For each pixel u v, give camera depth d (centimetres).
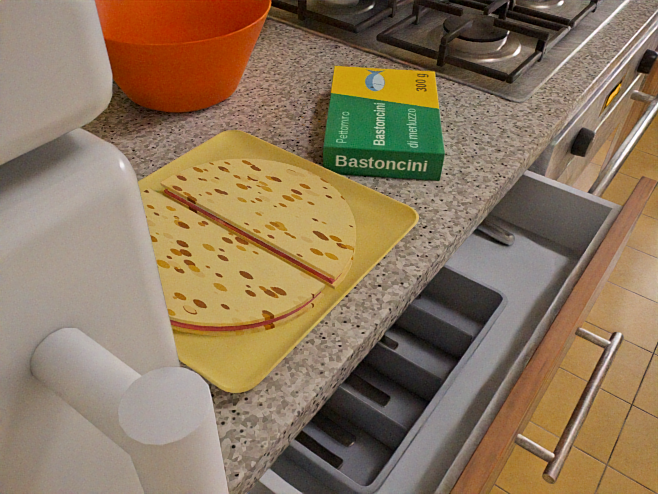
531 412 59.9
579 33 95.2
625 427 147.0
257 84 81.5
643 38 105.2
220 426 43.6
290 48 90.0
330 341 49.6
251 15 77.9
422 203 63.4
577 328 64.9
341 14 98.3
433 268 58.1
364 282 54.7
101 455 21.9
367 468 56.8
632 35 96.6
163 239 55.2
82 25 14.2
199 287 50.9
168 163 64.3
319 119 75.3
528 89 81.3
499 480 136.0
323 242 55.5
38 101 14.0
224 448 42.4
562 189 76.9
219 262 53.2
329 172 64.2
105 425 15.8
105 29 76.8
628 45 95.1
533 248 80.7
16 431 17.9
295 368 47.5
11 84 13.3
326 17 93.1
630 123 181.5
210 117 74.9
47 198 15.8
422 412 61.4
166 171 64.0
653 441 144.5
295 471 56.7
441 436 59.8
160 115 74.9
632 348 164.9
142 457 14.2
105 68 15.3
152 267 20.0
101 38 15.0
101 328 19.0
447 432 60.1
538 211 80.8
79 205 16.4
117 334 19.7
